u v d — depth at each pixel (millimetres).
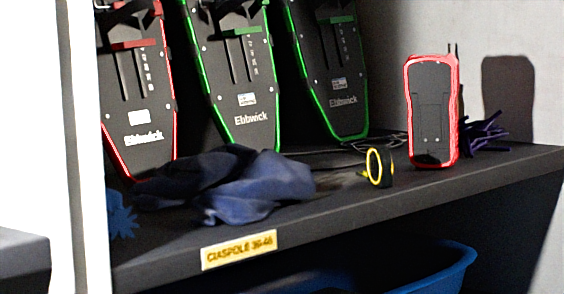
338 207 1921
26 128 1557
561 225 2388
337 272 2528
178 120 2388
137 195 1981
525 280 2462
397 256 2501
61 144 1546
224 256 1756
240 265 2403
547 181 2395
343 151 2390
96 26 2140
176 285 2295
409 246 2486
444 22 2508
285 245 1842
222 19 2322
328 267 2522
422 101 2164
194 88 2410
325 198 1988
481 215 2513
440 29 2518
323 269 2518
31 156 1558
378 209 1983
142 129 2170
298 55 2459
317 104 2468
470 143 2299
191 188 1940
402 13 2578
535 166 2282
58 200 1549
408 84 2164
